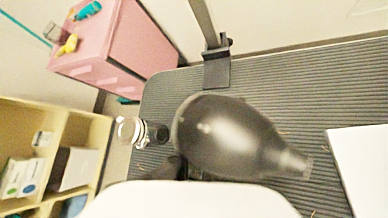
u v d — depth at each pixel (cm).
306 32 83.6
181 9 75.1
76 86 149.0
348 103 19.1
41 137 106.0
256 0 67.4
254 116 6.1
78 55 59.2
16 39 111.5
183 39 97.5
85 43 59.6
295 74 22.7
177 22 83.7
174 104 30.6
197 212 5.4
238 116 6.1
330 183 17.7
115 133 154.3
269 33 86.5
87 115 139.4
